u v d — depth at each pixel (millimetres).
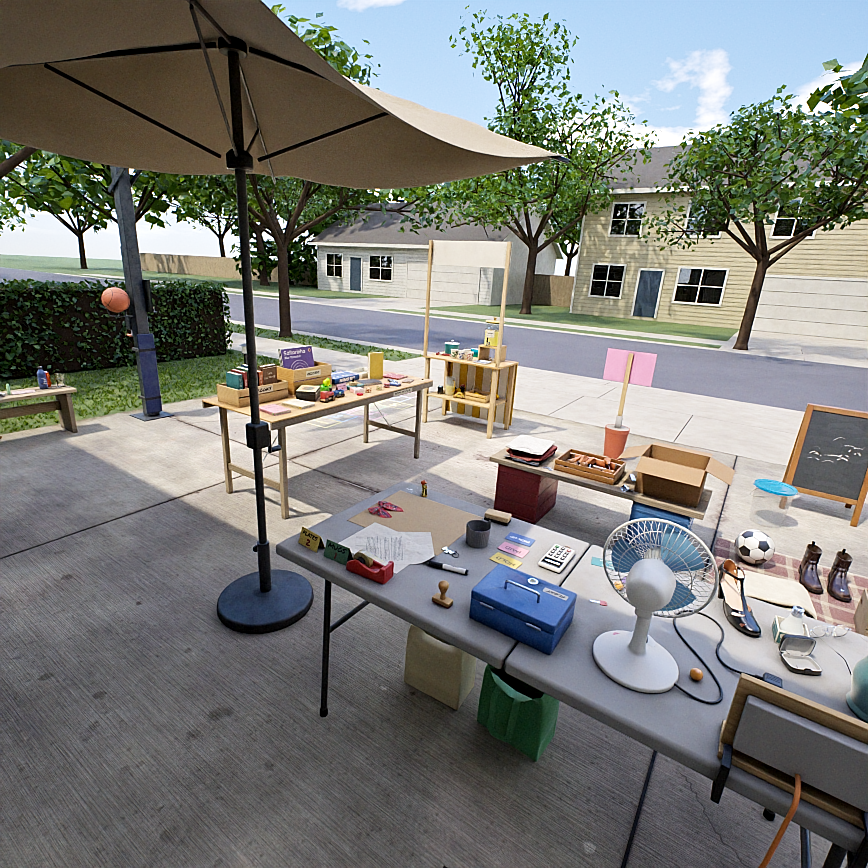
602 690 1208
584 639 1376
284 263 11214
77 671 2099
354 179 2620
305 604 2514
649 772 1810
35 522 3220
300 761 1773
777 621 1426
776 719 967
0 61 1281
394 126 2118
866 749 901
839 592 2862
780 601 2666
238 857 1479
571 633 1396
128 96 1969
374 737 1880
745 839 1603
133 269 4943
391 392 4041
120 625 2372
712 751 1066
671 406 7202
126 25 1381
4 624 2337
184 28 1595
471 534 1788
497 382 5643
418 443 4627
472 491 4038
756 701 992
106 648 2230
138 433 4918
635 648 1273
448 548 1789
